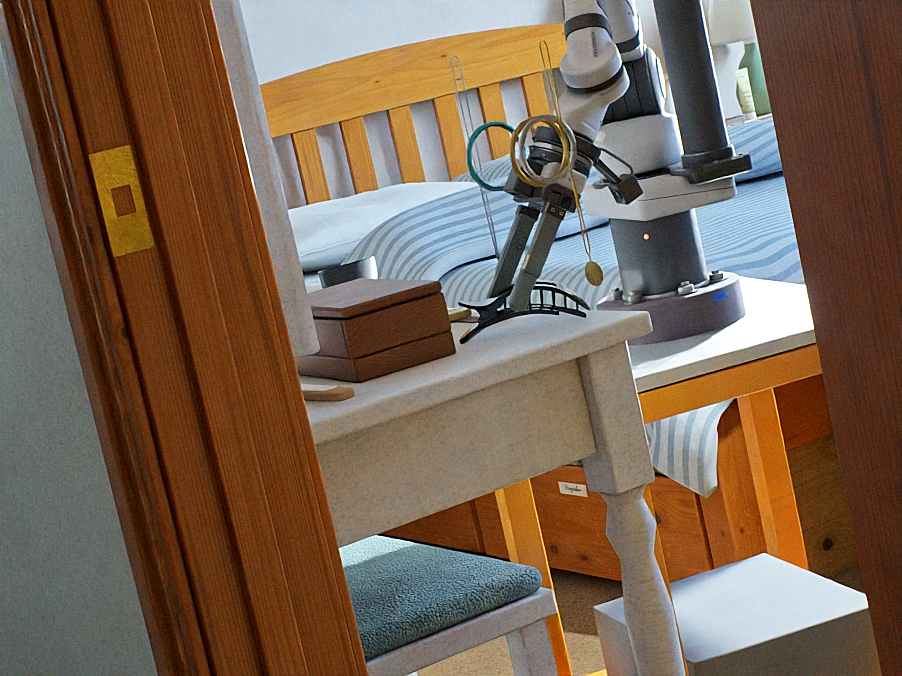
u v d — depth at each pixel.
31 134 1.625
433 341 2.045
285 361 1.689
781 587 2.554
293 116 5.186
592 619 3.671
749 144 4.269
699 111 2.334
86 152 1.596
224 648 1.658
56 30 1.582
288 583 1.687
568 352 2.009
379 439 1.943
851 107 0.791
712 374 2.257
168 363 1.629
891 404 0.818
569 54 2.117
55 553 1.901
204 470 1.646
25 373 1.841
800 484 3.575
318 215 4.823
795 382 3.508
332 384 2.038
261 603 1.662
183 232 1.622
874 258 0.803
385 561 2.571
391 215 4.826
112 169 1.602
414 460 1.963
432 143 5.488
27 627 2.027
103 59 1.598
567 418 2.054
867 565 0.867
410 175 5.370
